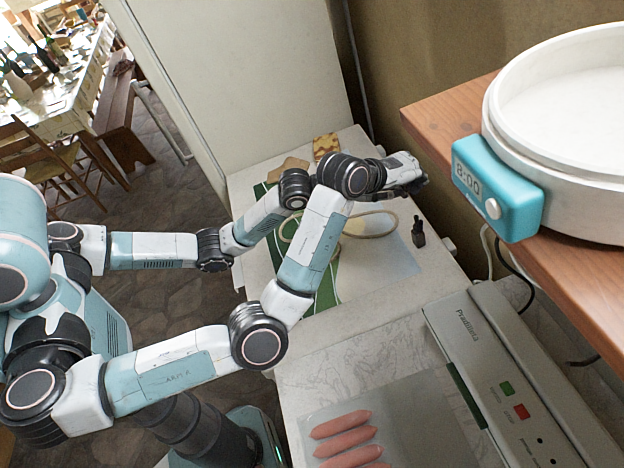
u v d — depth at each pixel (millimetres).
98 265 920
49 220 3274
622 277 275
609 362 260
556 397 648
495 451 689
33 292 606
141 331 2253
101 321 846
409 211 1145
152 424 1023
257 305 720
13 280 574
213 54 1251
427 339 851
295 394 850
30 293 603
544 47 360
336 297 1018
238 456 1317
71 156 2937
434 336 834
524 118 363
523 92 388
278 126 1471
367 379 830
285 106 1427
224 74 1300
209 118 1384
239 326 669
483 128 334
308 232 681
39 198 717
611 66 378
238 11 1190
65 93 2924
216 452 1216
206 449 1185
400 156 782
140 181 3323
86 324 779
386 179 730
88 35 3871
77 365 641
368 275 1036
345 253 1105
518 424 638
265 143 1504
